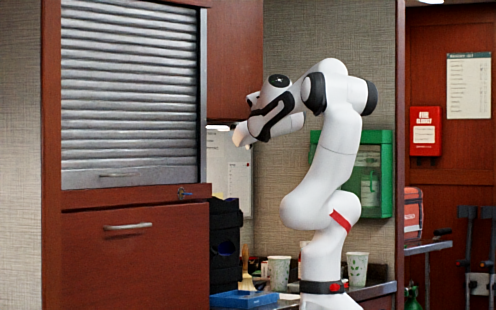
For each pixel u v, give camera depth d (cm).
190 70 359.3
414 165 577.2
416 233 520.5
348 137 331.7
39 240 278.2
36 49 277.7
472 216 550.3
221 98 389.9
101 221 319.8
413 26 576.3
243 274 403.2
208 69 383.4
